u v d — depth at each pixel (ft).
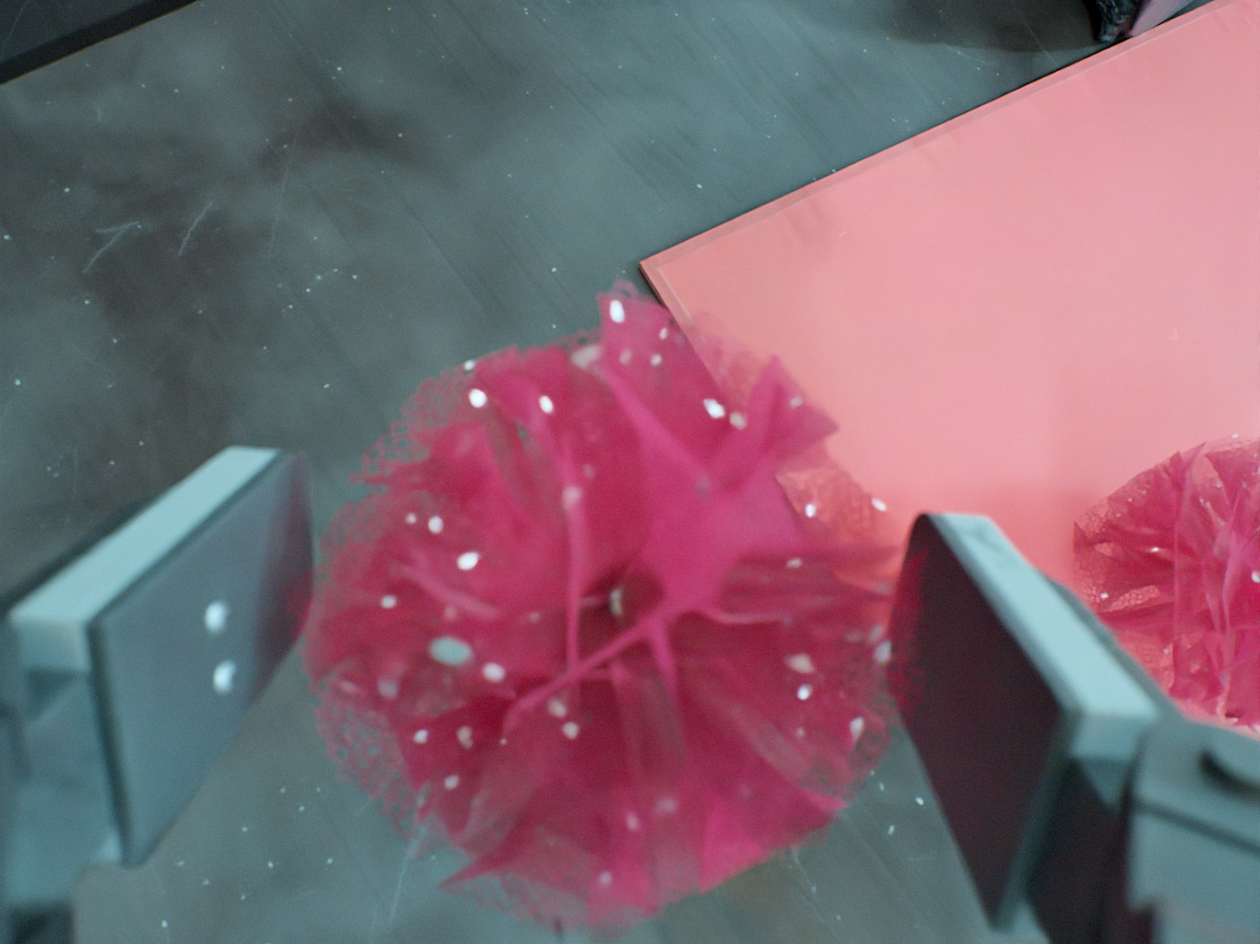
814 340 0.802
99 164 0.774
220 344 0.738
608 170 0.840
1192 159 0.929
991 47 0.951
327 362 0.745
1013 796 0.221
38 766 0.183
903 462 0.776
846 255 0.835
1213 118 0.951
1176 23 0.988
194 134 0.795
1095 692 0.206
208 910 0.611
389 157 0.813
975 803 0.243
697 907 0.652
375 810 0.644
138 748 0.213
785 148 0.874
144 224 0.762
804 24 0.927
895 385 0.799
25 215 0.750
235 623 0.262
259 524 0.274
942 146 0.890
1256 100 0.968
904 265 0.840
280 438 0.720
